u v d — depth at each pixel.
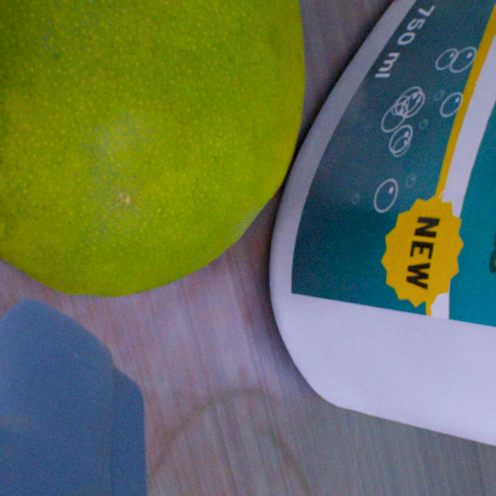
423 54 0.291
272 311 0.302
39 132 0.208
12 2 0.211
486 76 0.273
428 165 0.268
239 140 0.219
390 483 0.330
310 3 0.304
